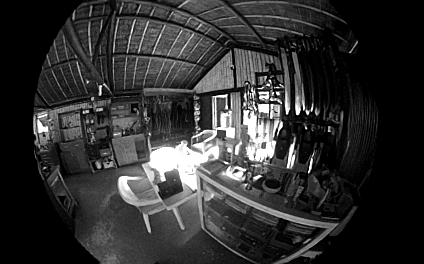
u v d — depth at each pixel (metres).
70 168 0.957
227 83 2.600
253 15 0.765
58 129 0.816
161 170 1.199
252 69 1.989
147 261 0.282
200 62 2.743
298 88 0.533
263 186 0.447
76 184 0.811
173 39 1.713
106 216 0.653
